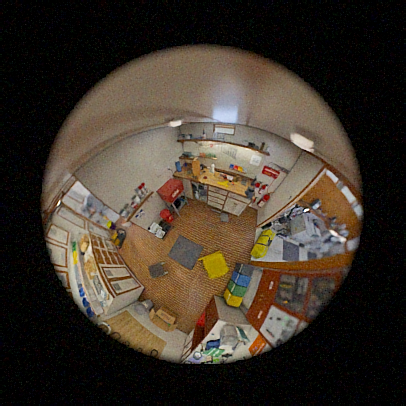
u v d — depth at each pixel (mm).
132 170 864
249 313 324
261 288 515
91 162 292
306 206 880
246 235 1687
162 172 1461
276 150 819
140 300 675
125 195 890
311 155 357
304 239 1049
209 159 1635
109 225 1483
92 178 364
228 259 1394
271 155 936
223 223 1921
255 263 1111
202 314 636
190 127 1168
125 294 434
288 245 1310
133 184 969
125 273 874
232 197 1520
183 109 255
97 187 455
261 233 1630
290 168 853
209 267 834
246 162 1295
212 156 1503
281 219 1604
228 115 397
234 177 1635
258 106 123
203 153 1569
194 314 648
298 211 1195
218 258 900
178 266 1325
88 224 845
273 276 489
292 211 1372
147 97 69
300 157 585
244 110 212
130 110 92
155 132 870
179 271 1258
